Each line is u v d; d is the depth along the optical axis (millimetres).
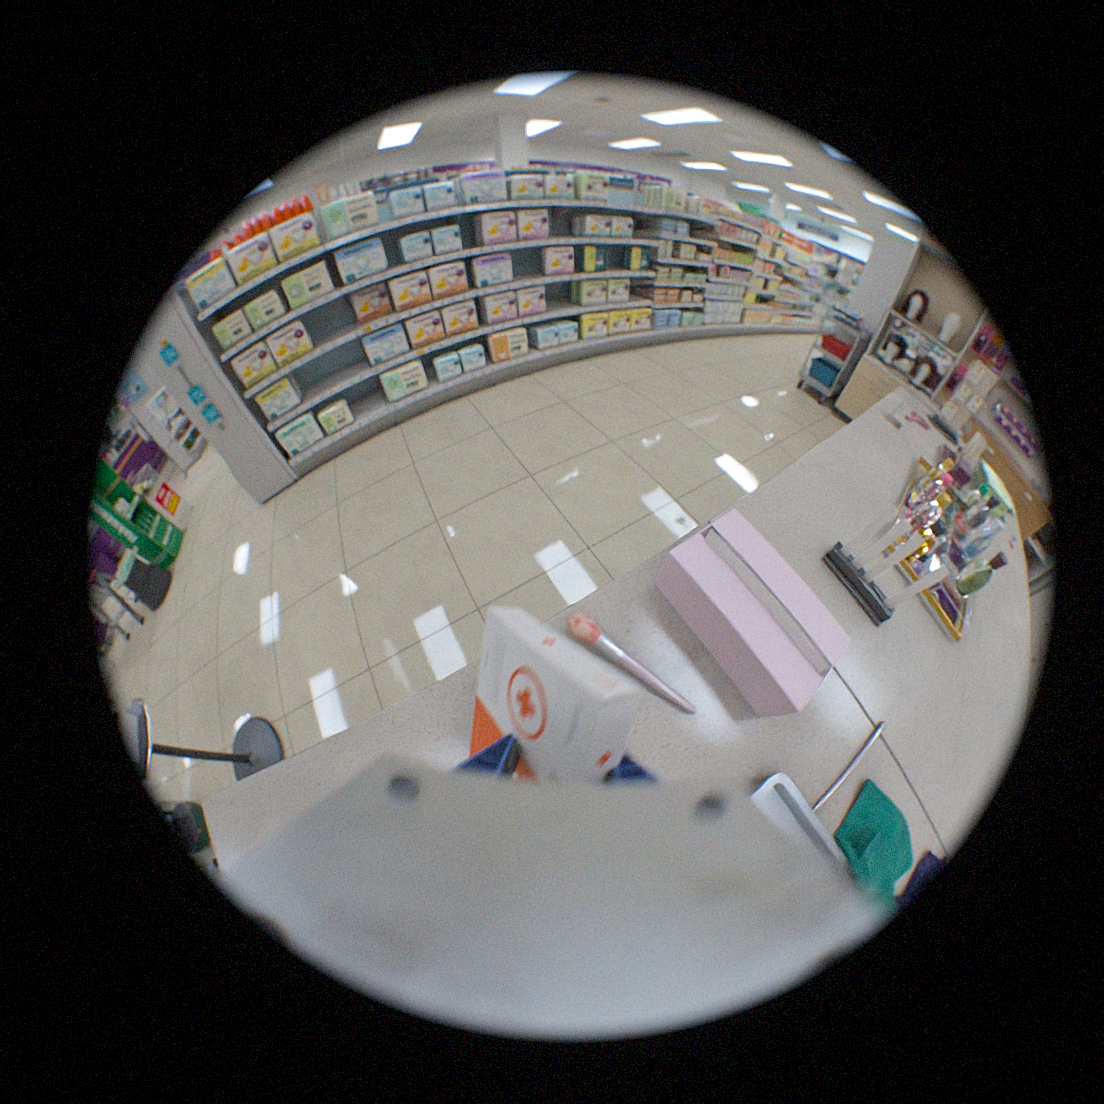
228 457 1308
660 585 369
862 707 279
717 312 2830
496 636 144
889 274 1251
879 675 296
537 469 1780
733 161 2732
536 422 2032
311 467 1862
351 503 1683
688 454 1865
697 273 2379
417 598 1355
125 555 1510
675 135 2163
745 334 3365
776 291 2985
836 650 253
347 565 1447
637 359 2623
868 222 2800
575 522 1575
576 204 1385
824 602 360
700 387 2366
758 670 263
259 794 212
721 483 1735
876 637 326
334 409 1686
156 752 361
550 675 107
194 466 2257
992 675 248
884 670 299
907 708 263
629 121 1882
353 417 1859
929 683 274
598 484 1714
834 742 261
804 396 2488
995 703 218
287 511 1679
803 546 410
